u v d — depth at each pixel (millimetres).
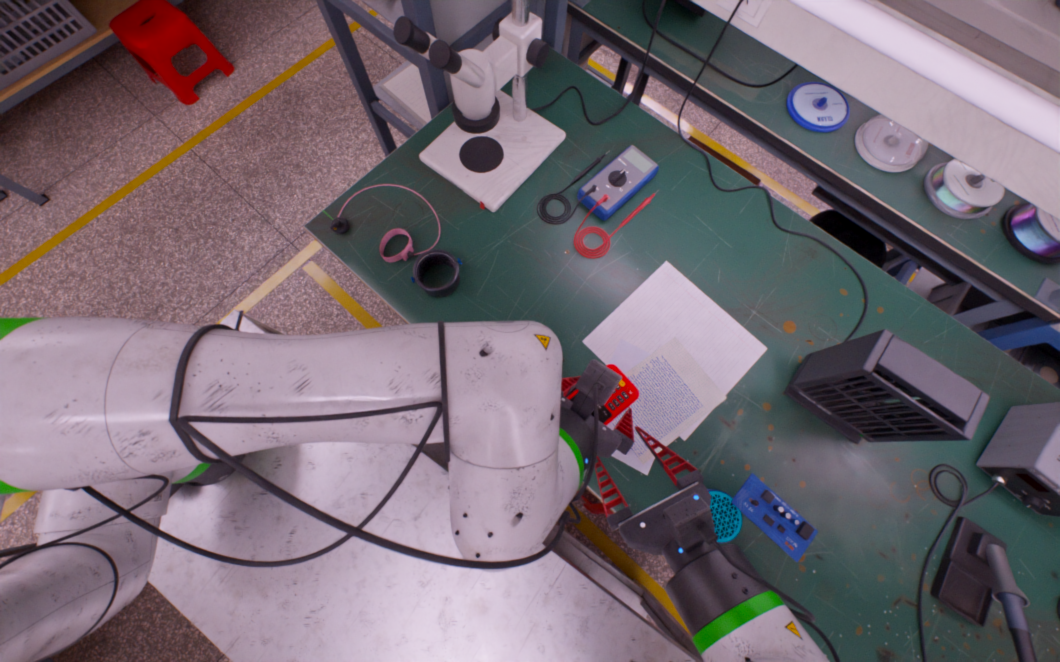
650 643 701
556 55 973
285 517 751
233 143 1791
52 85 1872
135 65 1912
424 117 1195
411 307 783
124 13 1672
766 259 822
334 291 1593
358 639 697
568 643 699
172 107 1844
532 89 942
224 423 270
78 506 525
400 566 730
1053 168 553
